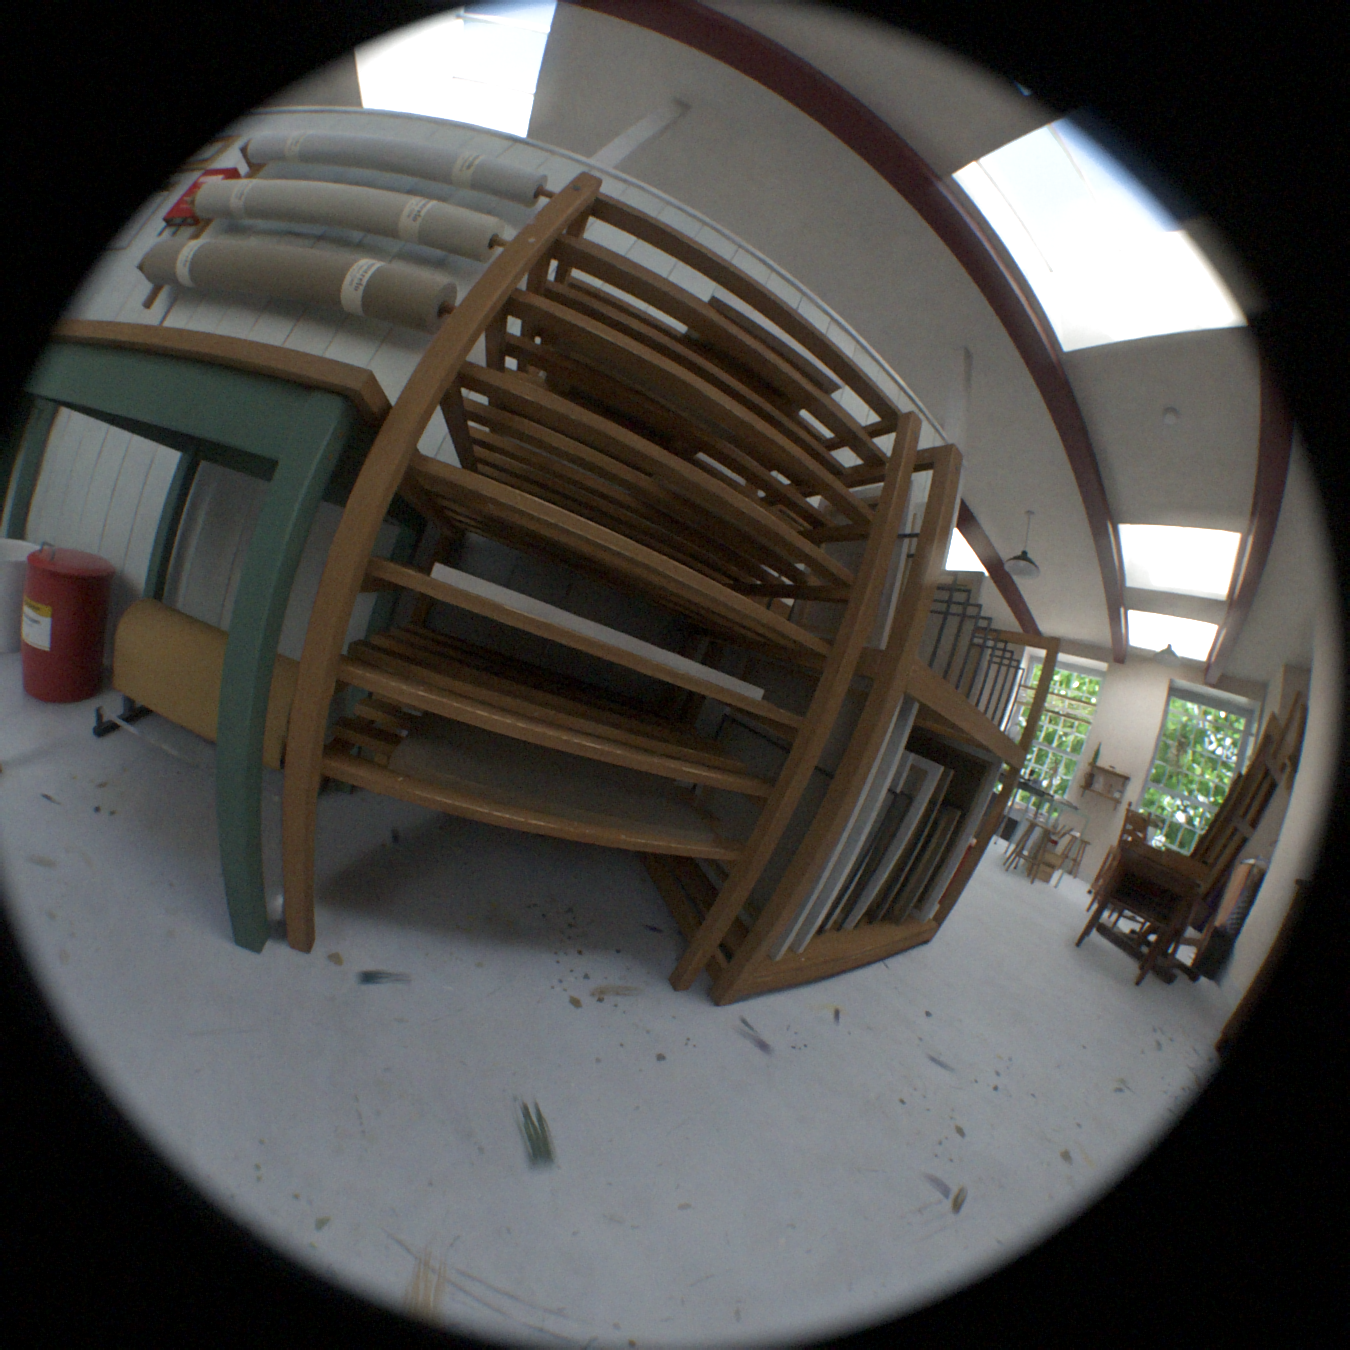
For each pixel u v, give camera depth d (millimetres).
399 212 420
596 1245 135
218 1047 150
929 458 563
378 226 437
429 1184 152
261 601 262
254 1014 220
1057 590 2919
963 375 1363
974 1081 392
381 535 750
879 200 803
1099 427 1156
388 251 538
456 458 773
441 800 430
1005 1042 495
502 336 396
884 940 822
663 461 442
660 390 490
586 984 562
